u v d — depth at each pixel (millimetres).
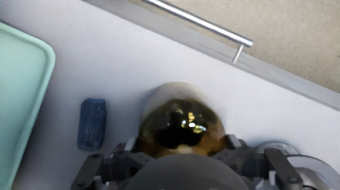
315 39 1231
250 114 345
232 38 525
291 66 1259
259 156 242
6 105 338
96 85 335
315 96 658
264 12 1201
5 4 311
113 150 352
